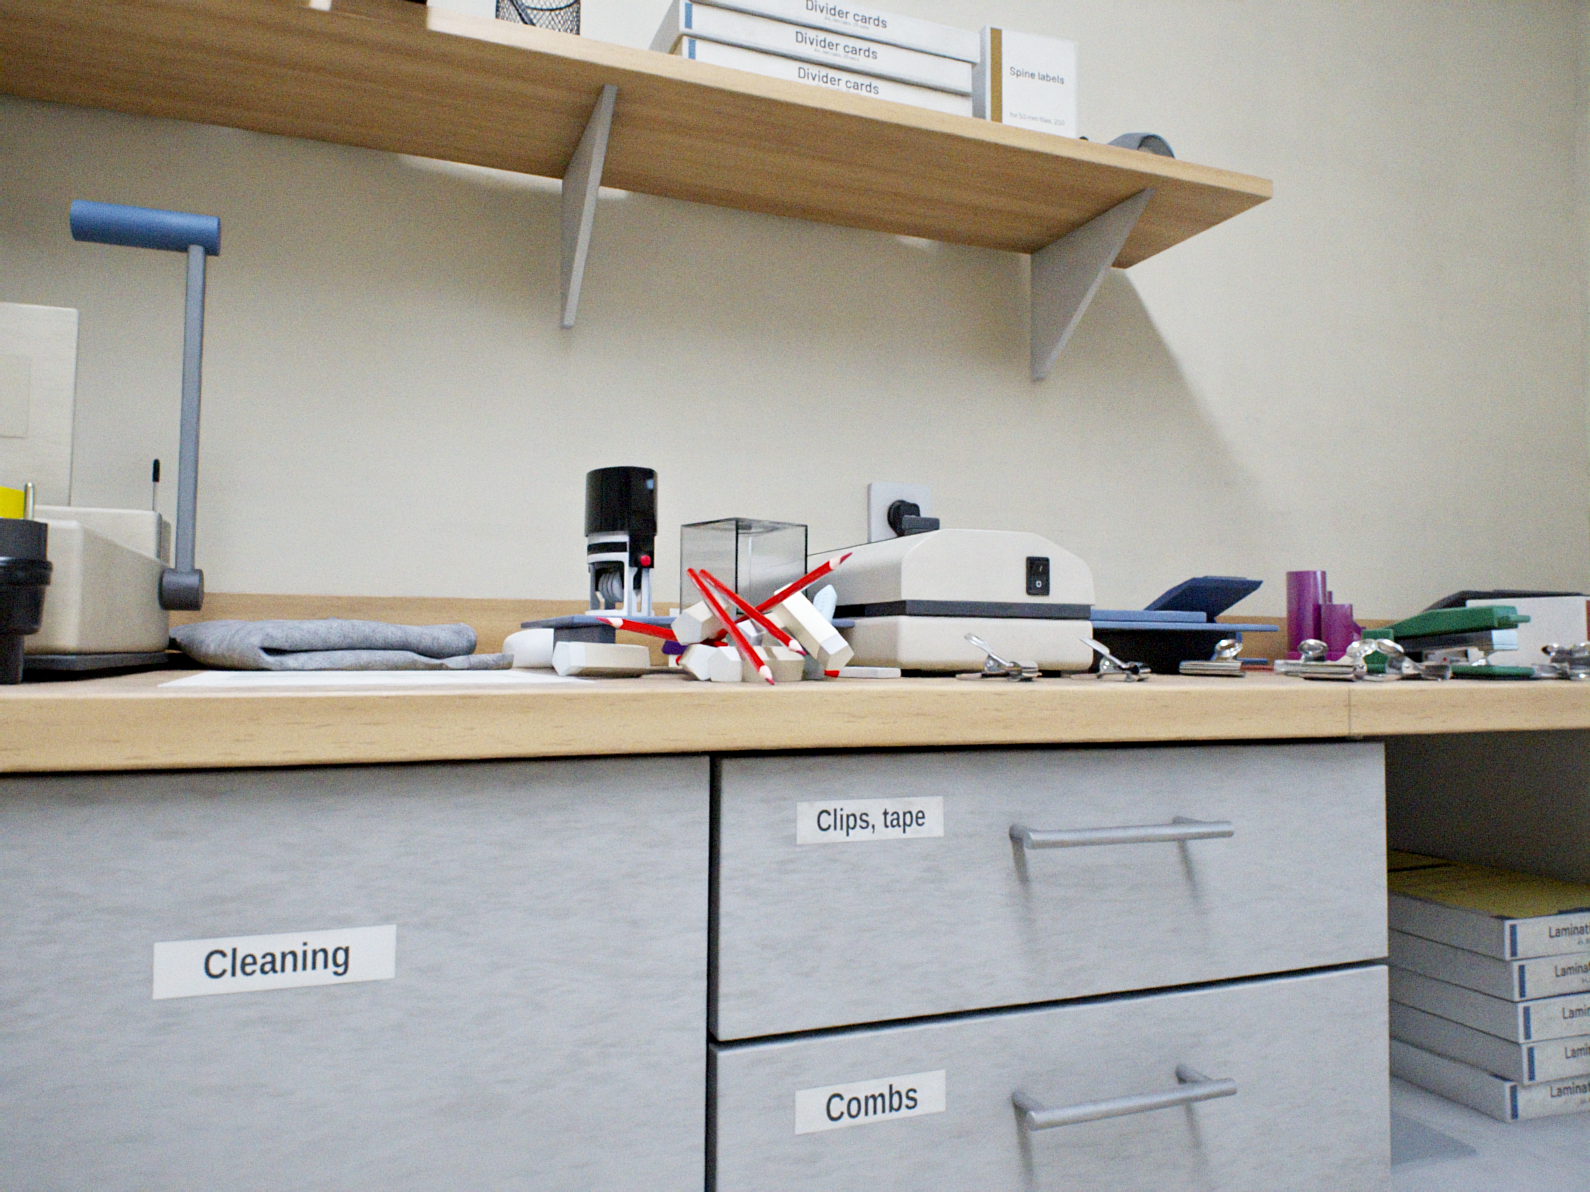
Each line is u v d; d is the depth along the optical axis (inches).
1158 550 57.75
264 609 41.38
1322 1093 27.65
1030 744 41.21
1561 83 71.26
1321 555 61.72
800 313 51.10
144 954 18.67
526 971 20.89
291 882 19.54
